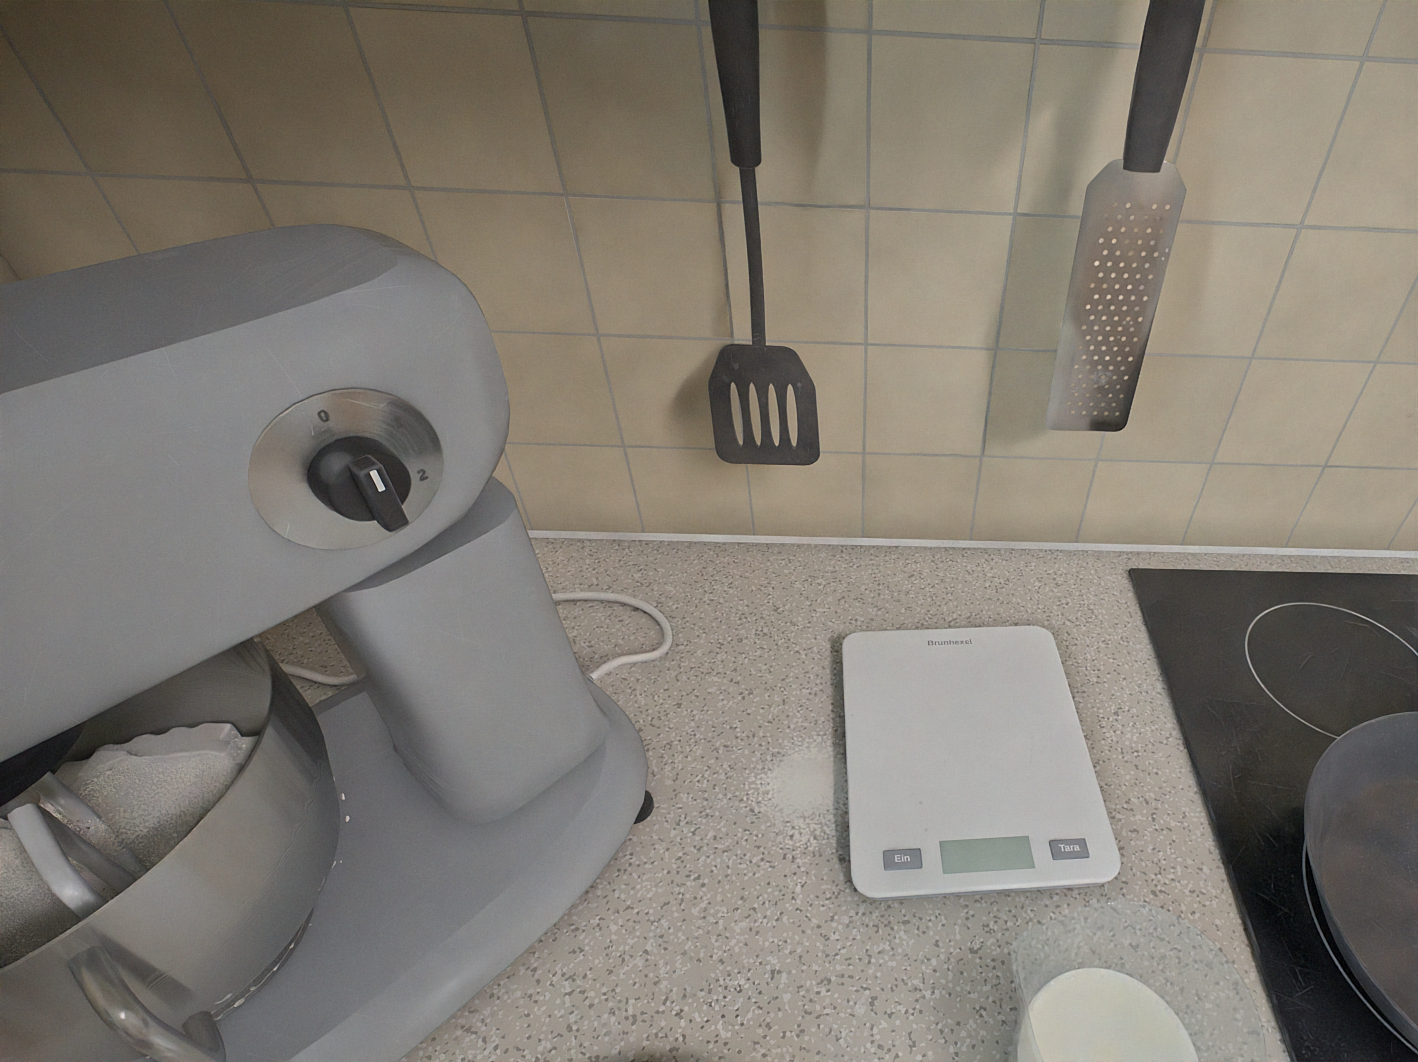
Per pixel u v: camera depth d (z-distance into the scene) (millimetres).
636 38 467
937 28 466
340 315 297
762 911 482
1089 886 503
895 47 472
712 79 482
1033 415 648
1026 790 532
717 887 491
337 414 302
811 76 482
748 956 462
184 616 293
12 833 390
